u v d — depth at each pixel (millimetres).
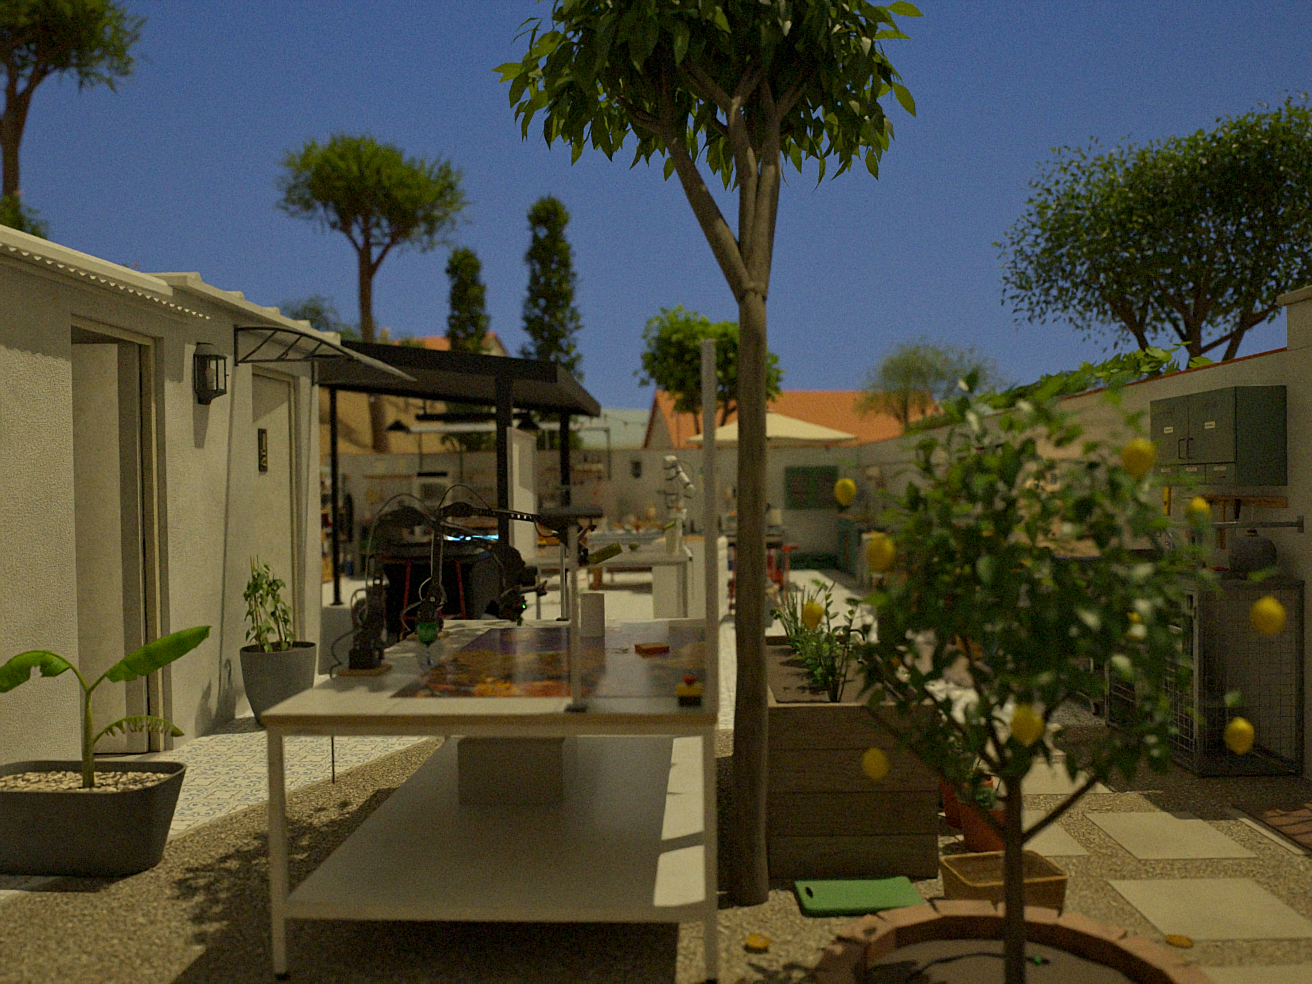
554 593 12674
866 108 3994
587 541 12959
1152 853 3540
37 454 4120
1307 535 4371
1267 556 4470
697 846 3105
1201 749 4420
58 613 4244
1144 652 4898
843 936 2717
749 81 3588
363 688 3041
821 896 3174
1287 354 4495
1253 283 7547
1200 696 4417
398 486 15985
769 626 9336
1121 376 2211
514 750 3550
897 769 3376
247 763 4927
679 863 2967
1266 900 3116
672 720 2653
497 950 2902
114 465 5088
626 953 2872
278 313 6397
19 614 3989
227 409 5888
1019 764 2088
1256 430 4512
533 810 3477
